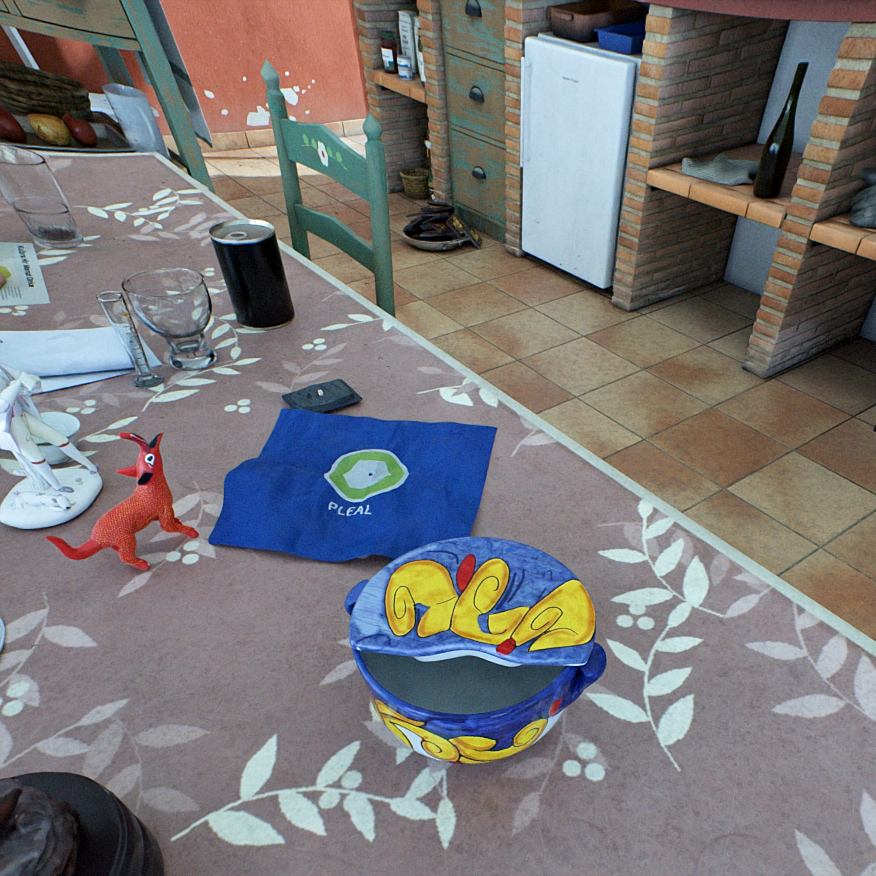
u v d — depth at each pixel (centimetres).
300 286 94.9
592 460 67.0
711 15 214.4
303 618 52.7
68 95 238.3
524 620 41.0
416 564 44.3
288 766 43.8
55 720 45.9
